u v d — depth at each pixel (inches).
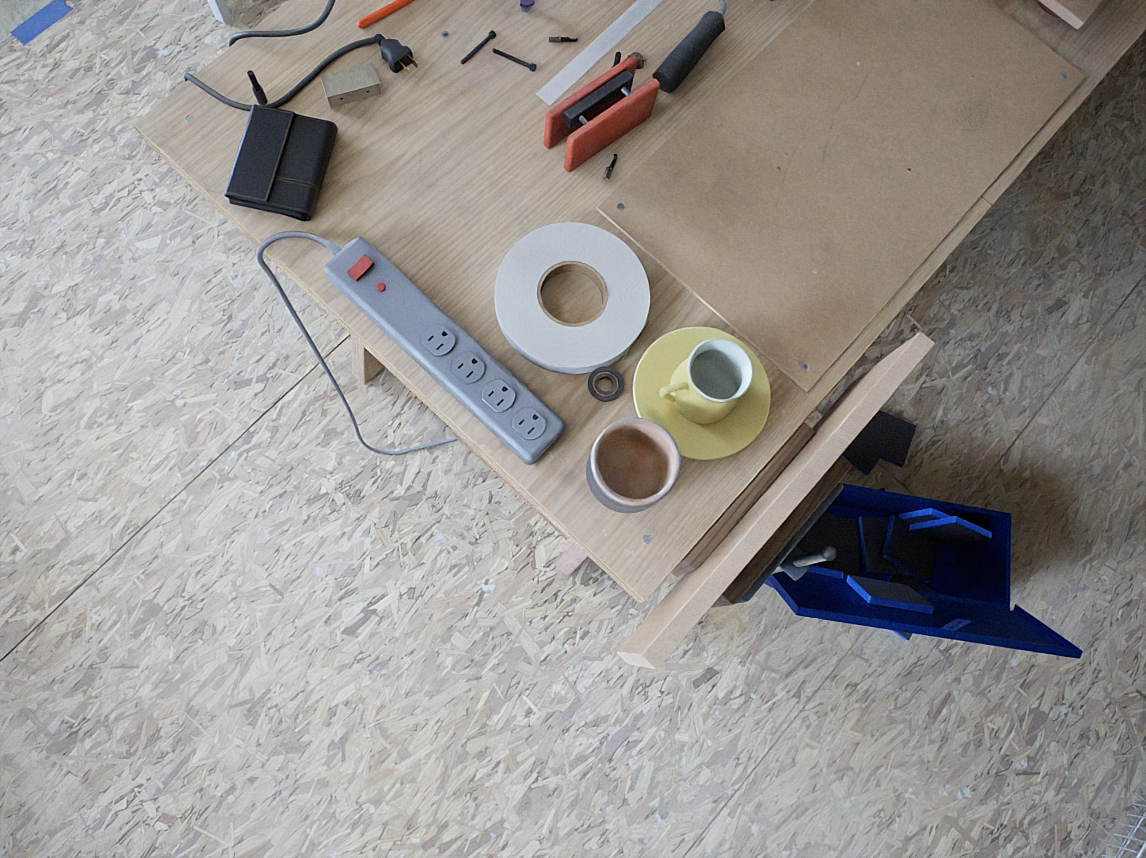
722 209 35.85
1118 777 65.23
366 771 61.40
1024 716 65.80
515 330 33.22
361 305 32.74
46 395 65.94
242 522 64.83
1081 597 68.35
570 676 64.00
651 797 62.43
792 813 62.89
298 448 66.46
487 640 64.16
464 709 62.90
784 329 34.79
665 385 33.45
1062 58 39.02
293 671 62.62
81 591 62.79
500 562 65.58
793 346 34.65
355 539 65.17
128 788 59.95
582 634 64.78
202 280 69.04
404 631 63.87
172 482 65.13
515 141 36.09
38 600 62.41
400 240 34.66
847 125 37.27
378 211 34.89
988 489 69.88
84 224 69.41
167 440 65.84
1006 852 63.34
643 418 30.24
